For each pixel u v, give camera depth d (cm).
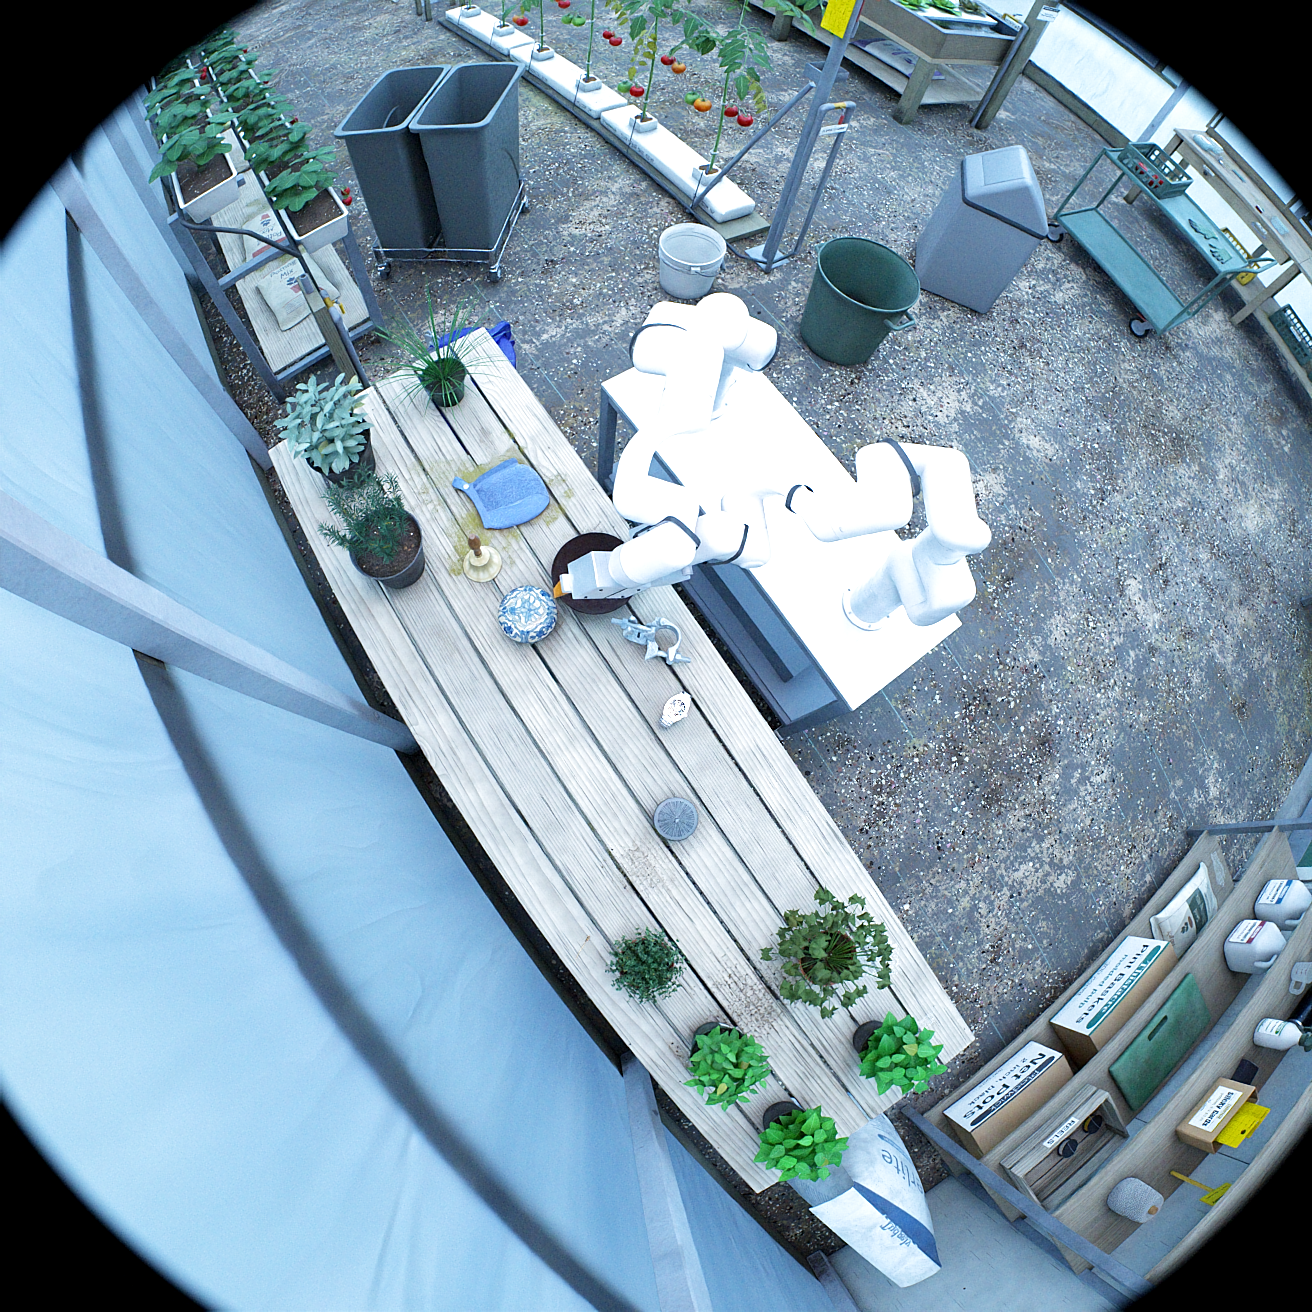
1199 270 321.6
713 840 143.9
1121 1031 164.8
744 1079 117.6
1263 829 192.1
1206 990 169.4
